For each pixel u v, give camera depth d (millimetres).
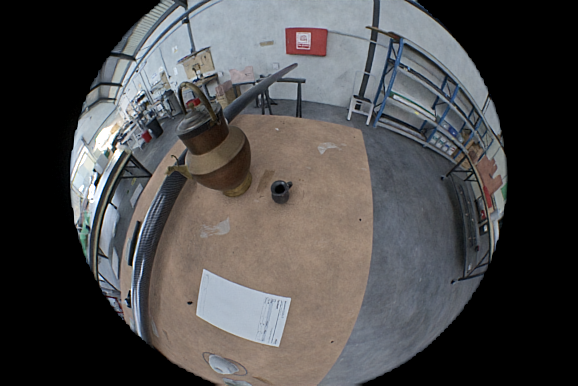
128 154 765
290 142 594
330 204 421
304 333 185
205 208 420
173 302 189
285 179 482
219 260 320
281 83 2531
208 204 429
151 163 1928
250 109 2652
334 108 2598
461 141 1119
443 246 790
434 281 549
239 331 180
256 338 169
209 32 1281
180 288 236
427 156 1802
